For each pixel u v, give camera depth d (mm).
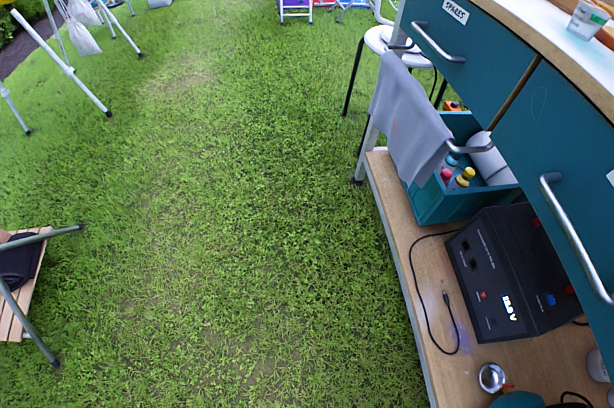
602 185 166
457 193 558
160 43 1722
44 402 569
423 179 472
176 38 1751
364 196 994
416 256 657
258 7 2024
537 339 526
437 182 578
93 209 934
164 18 2004
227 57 1561
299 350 703
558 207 189
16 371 613
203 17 1965
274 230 918
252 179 1034
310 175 1045
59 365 642
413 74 1468
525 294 403
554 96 201
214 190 986
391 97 497
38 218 910
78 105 1354
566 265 207
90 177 1042
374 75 1419
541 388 464
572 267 200
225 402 626
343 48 1625
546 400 447
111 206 952
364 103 1284
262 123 1179
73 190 995
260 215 928
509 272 440
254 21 1861
